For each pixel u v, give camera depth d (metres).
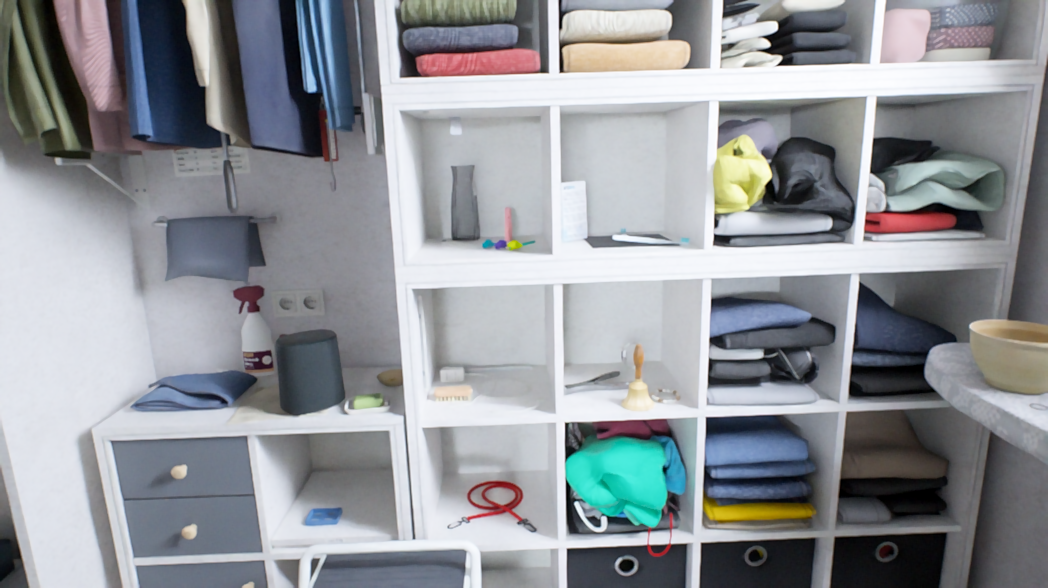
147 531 1.533
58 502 1.427
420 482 1.511
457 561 1.369
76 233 1.518
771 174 1.409
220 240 1.665
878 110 1.700
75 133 1.268
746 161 1.334
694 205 1.466
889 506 1.615
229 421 1.472
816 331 1.486
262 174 1.718
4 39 1.150
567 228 1.598
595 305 1.806
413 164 1.513
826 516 1.579
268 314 1.807
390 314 1.816
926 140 1.565
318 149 1.585
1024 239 1.471
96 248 1.590
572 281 1.406
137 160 1.699
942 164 1.385
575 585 1.620
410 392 1.457
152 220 1.740
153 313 1.799
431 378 1.712
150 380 1.807
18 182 1.342
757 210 1.457
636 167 1.720
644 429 1.698
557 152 1.349
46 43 1.203
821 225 1.401
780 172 1.432
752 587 1.651
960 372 1.237
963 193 1.419
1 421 1.277
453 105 1.315
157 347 1.822
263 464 1.529
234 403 1.586
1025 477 1.492
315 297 1.790
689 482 1.590
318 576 1.335
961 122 1.530
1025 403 1.083
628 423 1.684
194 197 1.728
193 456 1.491
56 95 1.221
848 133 1.417
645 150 1.710
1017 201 1.388
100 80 1.204
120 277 1.684
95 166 1.597
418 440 1.485
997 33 1.410
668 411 1.490
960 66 1.321
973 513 1.563
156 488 1.508
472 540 1.579
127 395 1.697
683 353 1.604
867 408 1.500
